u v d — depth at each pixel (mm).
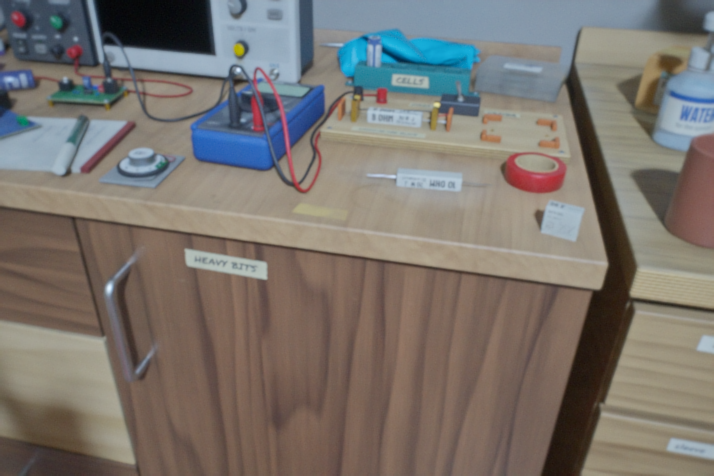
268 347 636
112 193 564
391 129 682
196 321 639
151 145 659
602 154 671
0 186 580
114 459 804
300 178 599
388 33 864
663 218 547
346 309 586
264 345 635
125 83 836
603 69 946
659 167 640
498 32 1001
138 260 612
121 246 608
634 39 936
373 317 584
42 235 623
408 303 567
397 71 812
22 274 660
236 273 592
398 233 515
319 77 879
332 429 680
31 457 846
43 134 664
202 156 616
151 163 595
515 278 528
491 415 617
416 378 613
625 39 939
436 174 582
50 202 577
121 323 666
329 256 558
